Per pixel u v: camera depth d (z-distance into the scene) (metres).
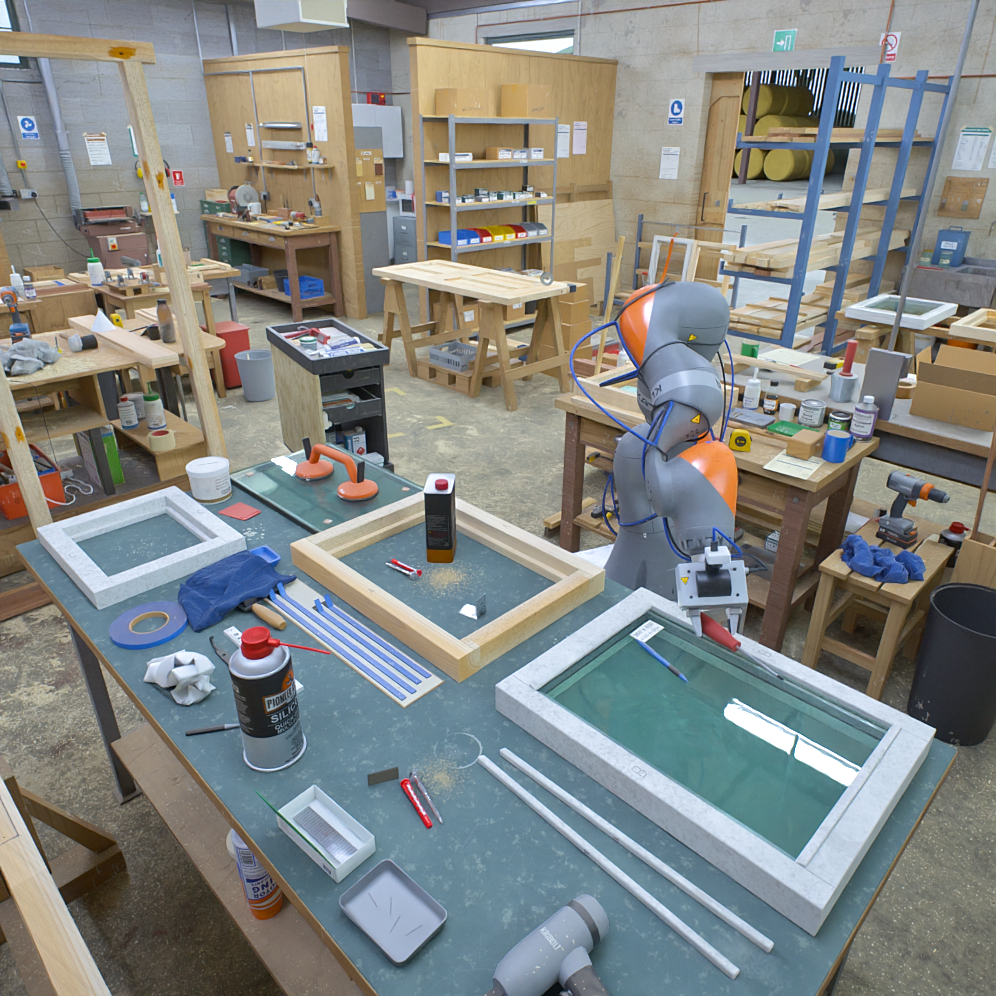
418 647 1.481
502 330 5.118
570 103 7.325
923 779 1.219
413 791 1.172
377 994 0.909
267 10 5.544
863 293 5.953
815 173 4.493
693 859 1.080
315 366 3.460
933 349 6.126
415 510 1.972
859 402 2.802
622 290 8.436
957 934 1.868
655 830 1.124
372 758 1.244
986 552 2.513
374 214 7.560
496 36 8.580
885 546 2.656
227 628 1.558
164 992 1.717
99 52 2.795
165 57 8.004
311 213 7.578
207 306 5.141
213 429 3.423
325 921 0.988
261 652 1.141
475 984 0.918
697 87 7.115
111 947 1.809
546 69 6.965
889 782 1.140
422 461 4.451
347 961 0.949
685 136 7.350
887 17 5.878
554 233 7.533
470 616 1.604
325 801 1.146
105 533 1.910
